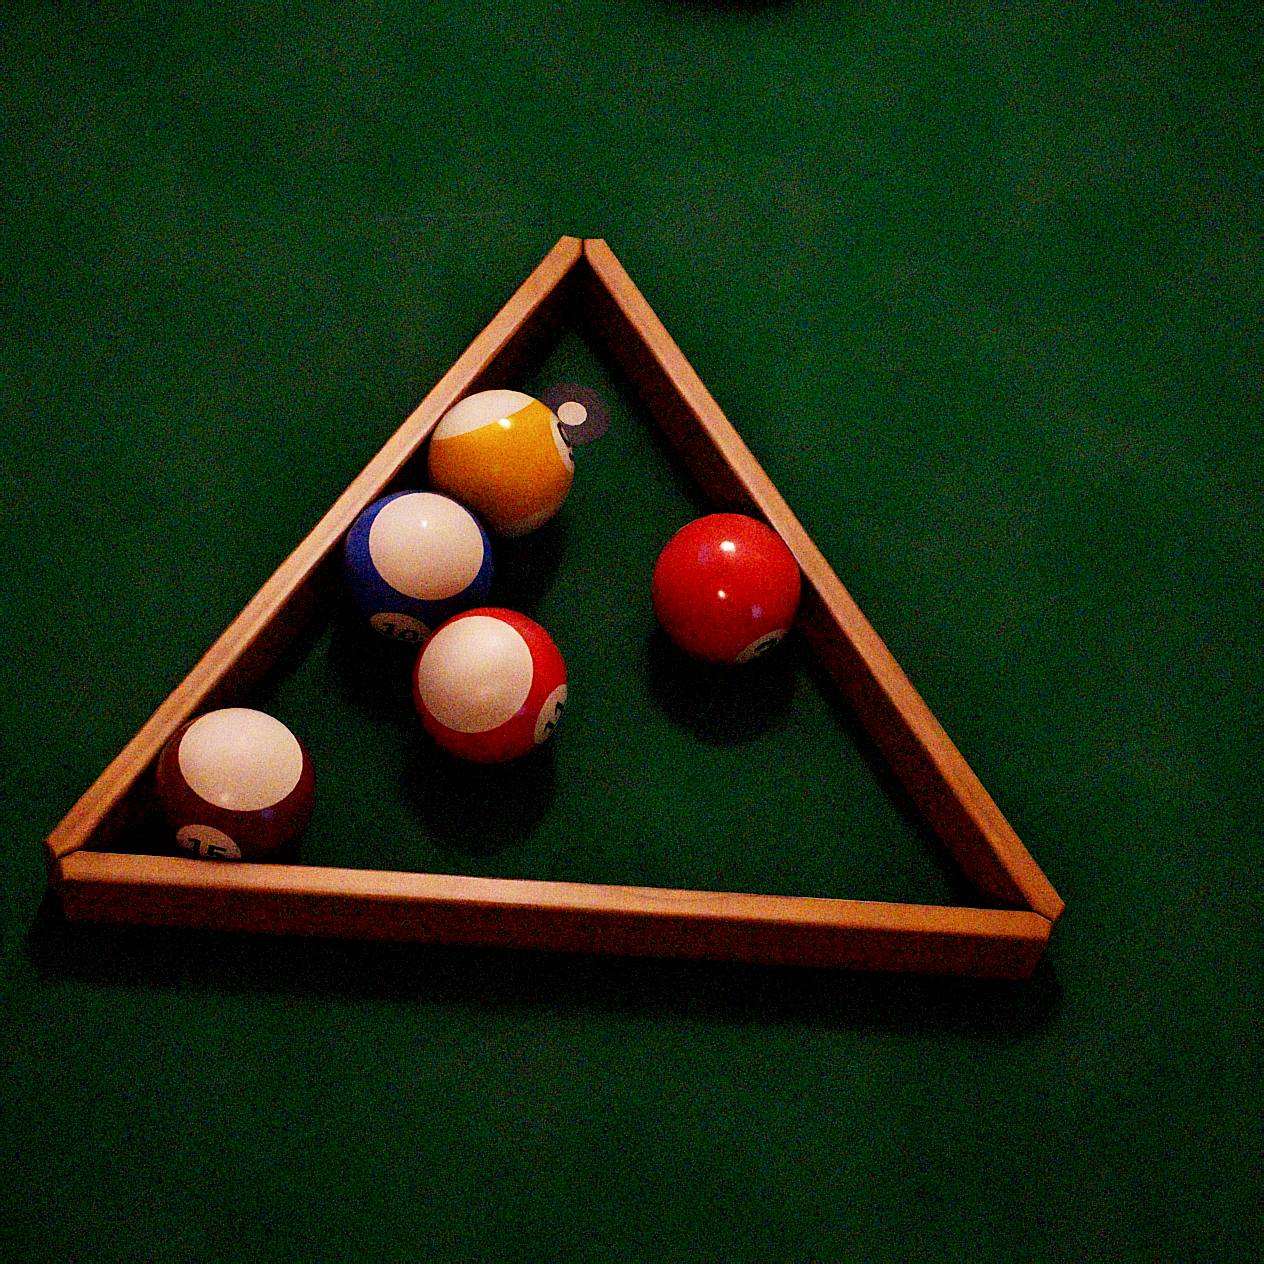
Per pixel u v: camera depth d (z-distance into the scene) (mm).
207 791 916
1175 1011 973
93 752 978
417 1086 921
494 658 954
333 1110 913
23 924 937
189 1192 891
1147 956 984
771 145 1187
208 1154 899
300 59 1182
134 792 942
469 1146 912
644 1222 904
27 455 1047
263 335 1094
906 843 998
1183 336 1154
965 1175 927
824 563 1025
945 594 1063
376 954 947
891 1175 924
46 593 1013
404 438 1034
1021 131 1211
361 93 1175
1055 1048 959
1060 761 1026
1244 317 1164
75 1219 881
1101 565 1081
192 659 1005
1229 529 1099
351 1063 923
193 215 1125
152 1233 882
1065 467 1106
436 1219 896
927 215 1175
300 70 1178
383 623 991
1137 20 1260
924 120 1207
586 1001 947
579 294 1116
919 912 946
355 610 999
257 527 1041
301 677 1006
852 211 1171
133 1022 922
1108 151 1210
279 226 1127
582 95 1190
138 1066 913
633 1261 896
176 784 921
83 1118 901
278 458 1061
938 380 1124
